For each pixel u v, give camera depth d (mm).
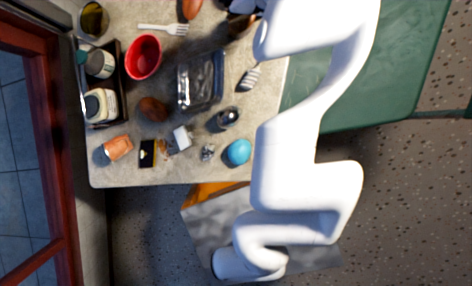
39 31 1049
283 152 438
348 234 1306
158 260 1888
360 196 1227
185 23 756
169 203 1679
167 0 755
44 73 1152
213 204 1021
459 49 940
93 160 1074
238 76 748
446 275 1196
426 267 1217
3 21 918
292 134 425
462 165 1044
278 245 601
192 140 870
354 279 1370
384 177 1164
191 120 848
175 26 767
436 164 1076
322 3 373
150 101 851
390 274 1291
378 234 1251
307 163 436
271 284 1580
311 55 823
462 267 1161
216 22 724
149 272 1967
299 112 415
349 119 840
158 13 777
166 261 1860
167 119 881
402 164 1121
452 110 662
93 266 1745
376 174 1172
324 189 423
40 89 1189
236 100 772
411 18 707
